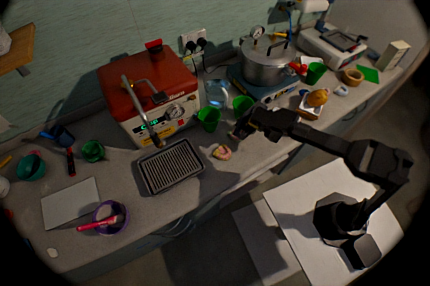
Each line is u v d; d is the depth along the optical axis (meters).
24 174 0.681
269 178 1.560
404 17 0.901
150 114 0.640
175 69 0.665
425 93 2.066
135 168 0.734
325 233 0.642
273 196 0.739
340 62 0.962
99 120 0.872
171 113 0.671
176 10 0.761
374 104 1.312
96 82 0.809
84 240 0.580
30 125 0.773
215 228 1.352
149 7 0.699
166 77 0.643
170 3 0.728
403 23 0.923
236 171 0.719
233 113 0.878
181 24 0.818
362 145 0.421
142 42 0.788
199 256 1.245
